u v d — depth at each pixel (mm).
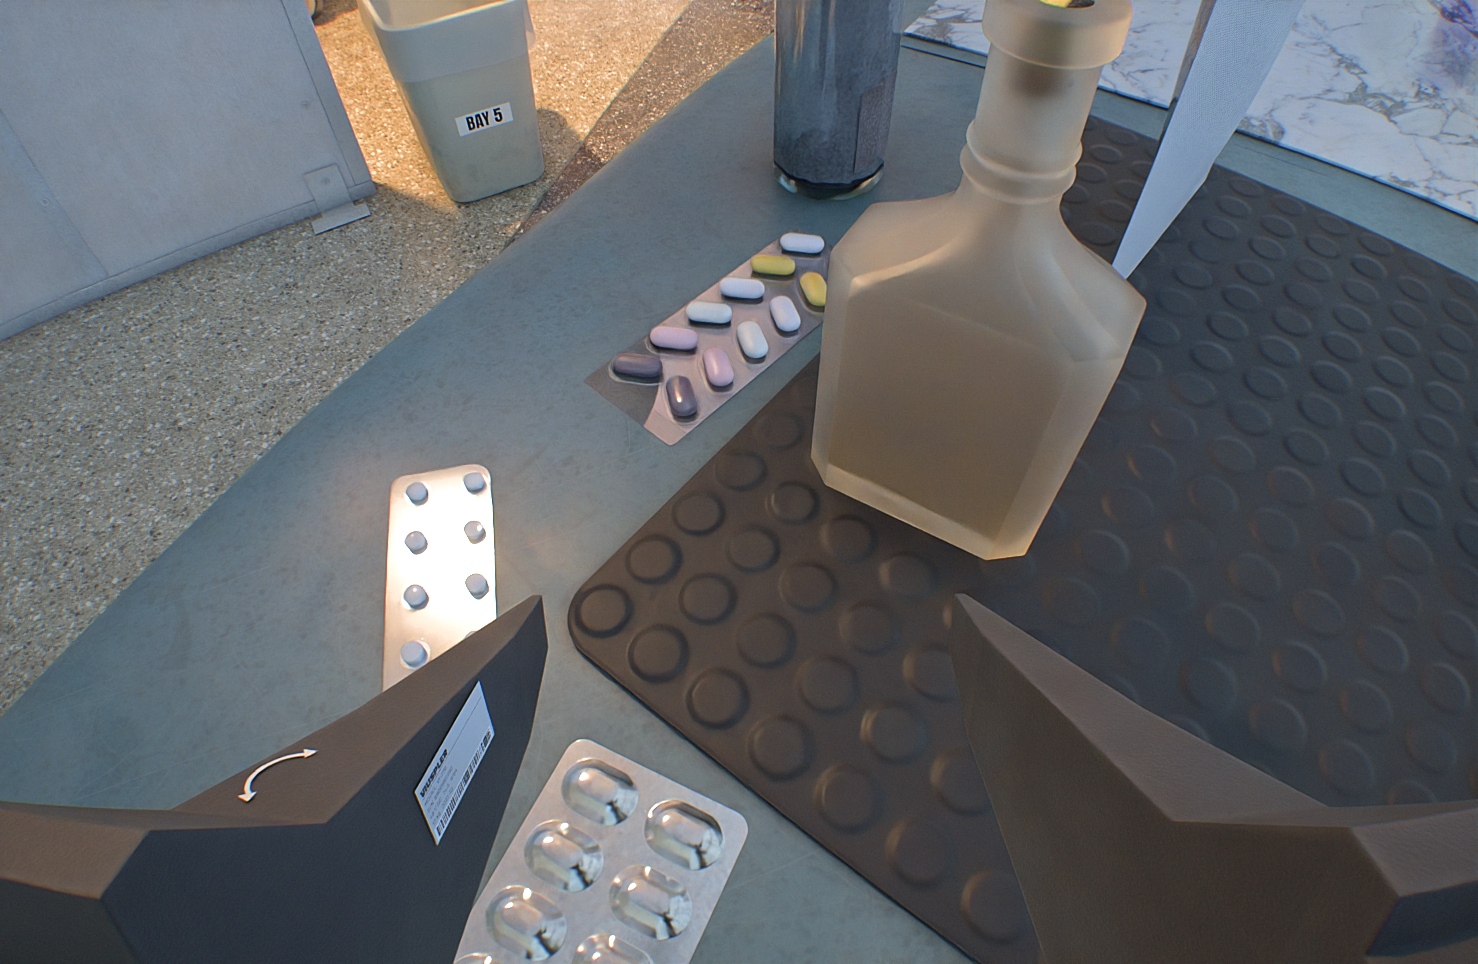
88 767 220
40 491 1195
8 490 1197
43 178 1279
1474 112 457
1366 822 50
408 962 83
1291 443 287
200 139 1397
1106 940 79
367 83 1970
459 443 294
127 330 1423
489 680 101
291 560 264
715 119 429
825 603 250
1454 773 211
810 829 210
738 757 222
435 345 325
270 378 1336
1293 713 225
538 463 288
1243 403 299
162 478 1209
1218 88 252
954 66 466
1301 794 71
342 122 1520
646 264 355
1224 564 257
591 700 235
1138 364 312
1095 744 81
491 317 335
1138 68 465
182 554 267
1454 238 372
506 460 289
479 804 100
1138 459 283
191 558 265
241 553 266
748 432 292
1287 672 233
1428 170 407
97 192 1354
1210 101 256
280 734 228
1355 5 551
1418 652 235
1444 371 310
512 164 1610
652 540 265
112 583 1093
